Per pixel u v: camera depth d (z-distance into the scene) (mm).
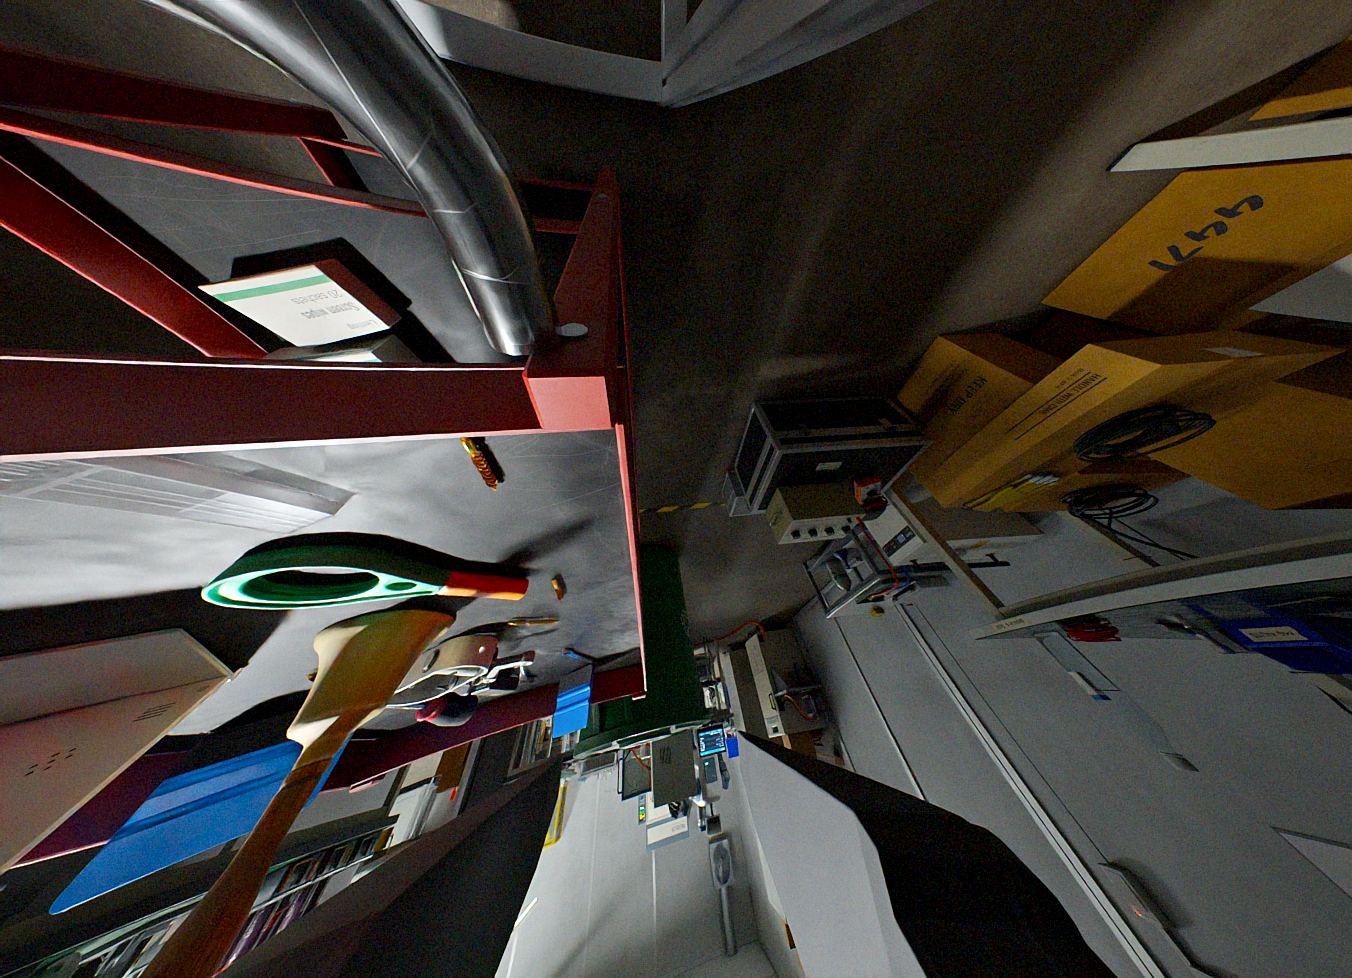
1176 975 1659
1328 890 1326
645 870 7512
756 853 6772
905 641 2473
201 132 654
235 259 361
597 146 687
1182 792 1487
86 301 810
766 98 684
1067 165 889
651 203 763
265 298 359
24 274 779
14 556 169
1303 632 938
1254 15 798
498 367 135
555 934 7120
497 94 632
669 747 2930
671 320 977
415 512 192
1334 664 993
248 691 321
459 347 443
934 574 1970
